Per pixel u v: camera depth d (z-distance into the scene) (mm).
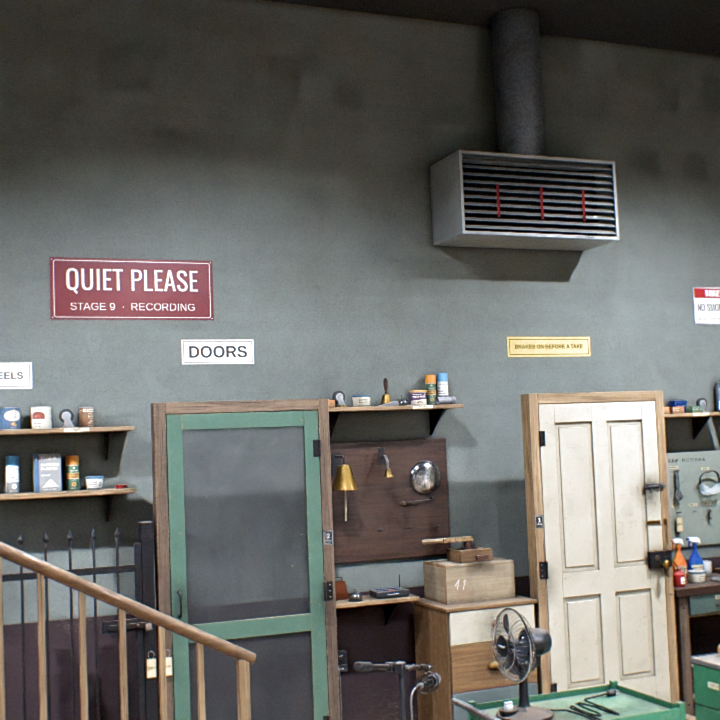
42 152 5805
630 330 7133
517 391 6776
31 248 5744
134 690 5750
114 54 5995
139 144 6007
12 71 5780
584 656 6228
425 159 6667
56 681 5606
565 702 4082
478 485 6621
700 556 7198
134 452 5860
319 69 6451
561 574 6206
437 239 6576
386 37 6636
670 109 7408
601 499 6351
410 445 6449
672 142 7391
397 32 6667
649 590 6444
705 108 7524
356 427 6353
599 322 7047
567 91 7102
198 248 6085
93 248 5866
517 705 3925
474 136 6810
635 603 6391
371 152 6534
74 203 5847
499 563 6189
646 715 3783
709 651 7157
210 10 6225
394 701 6296
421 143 6666
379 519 6337
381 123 6575
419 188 6635
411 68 6683
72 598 5205
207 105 6173
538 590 6140
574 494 6289
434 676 4107
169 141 6073
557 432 6286
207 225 6116
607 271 7103
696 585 6655
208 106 6174
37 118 5810
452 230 6386
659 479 6526
